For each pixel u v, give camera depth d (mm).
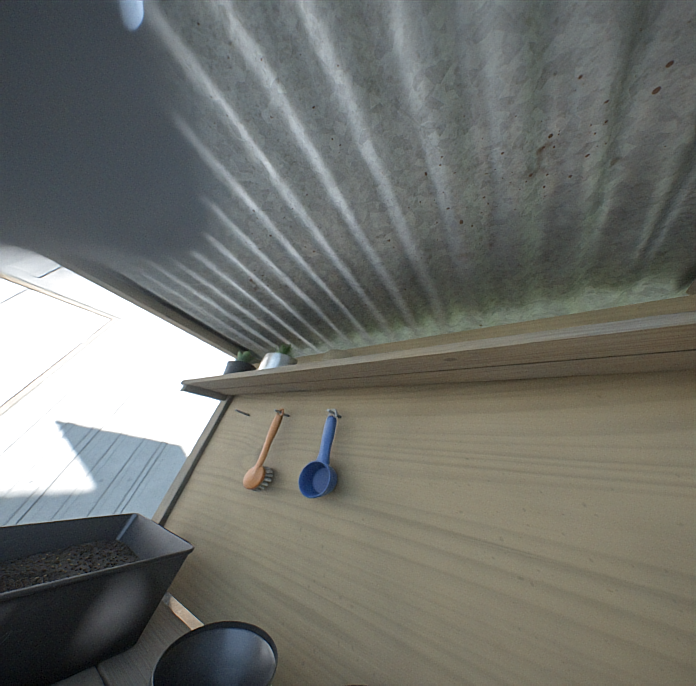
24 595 269
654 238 352
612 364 312
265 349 885
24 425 1206
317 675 294
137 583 348
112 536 511
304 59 257
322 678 291
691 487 253
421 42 228
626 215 330
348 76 255
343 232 428
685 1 195
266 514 474
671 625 211
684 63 217
